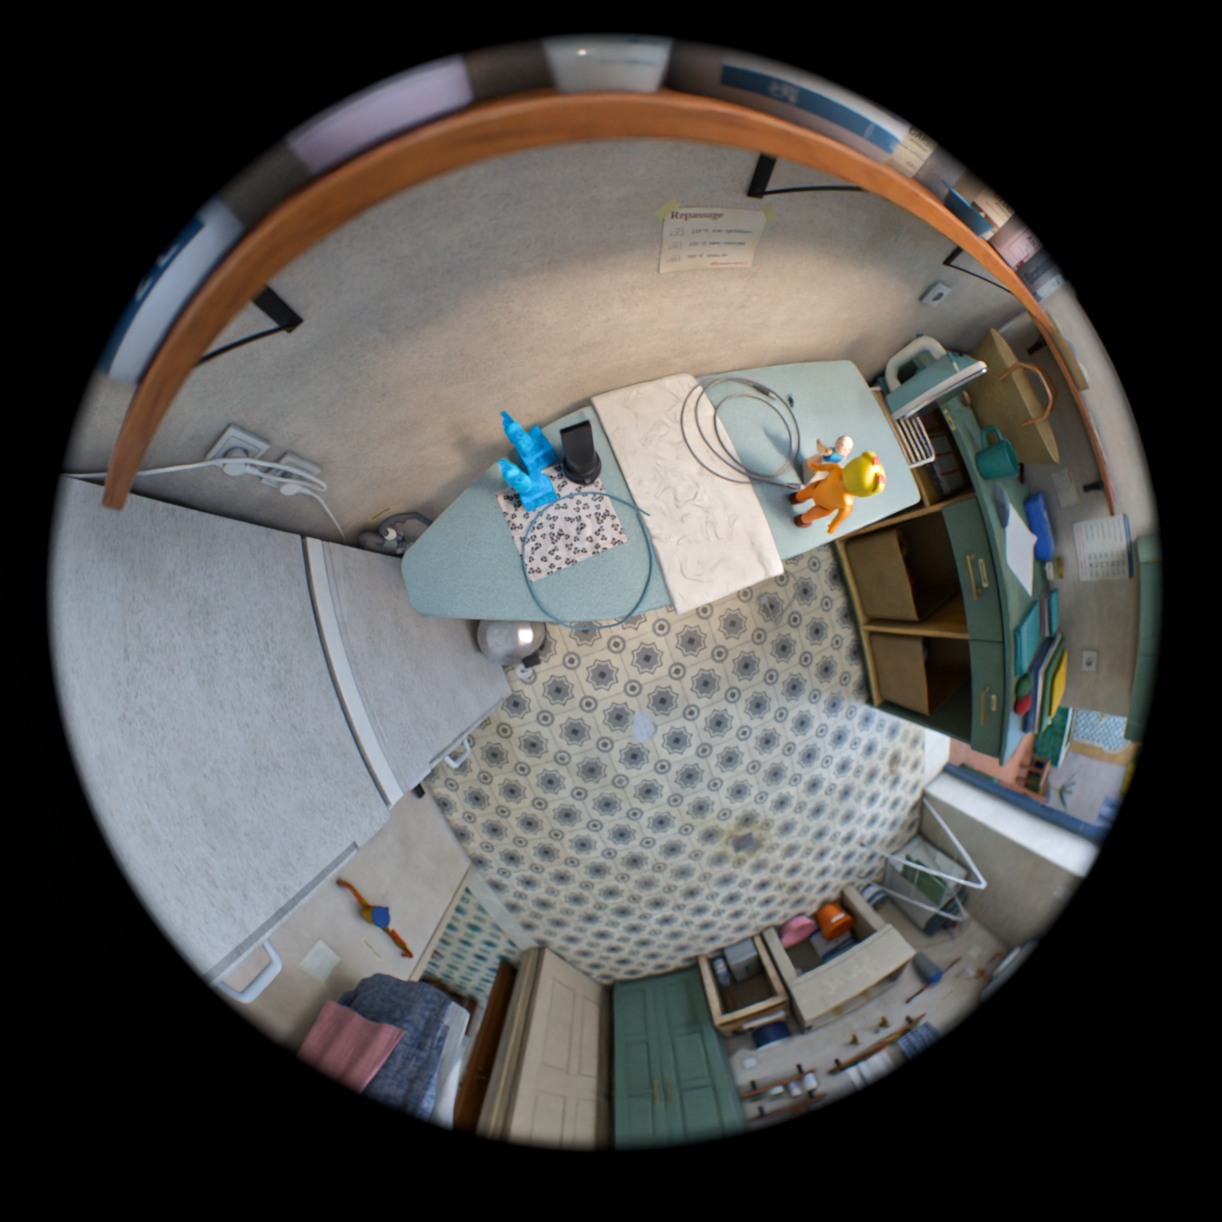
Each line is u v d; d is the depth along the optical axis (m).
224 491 0.283
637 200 0.184
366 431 0.396
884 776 1.324
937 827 1.107
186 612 0.193
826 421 0.503
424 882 0.951
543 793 1.345
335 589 0.542
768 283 0.336
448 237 0.174
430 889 0.953
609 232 0.226
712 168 0.136
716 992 0.966
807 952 1.135
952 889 0.654
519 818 1.340
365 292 0.188
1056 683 0.335
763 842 1.322
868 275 0.283
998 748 0.486
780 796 1.332
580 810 1.340
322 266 0.127
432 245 0.175
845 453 0.391
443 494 0.717
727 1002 0.976
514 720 1.358
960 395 0.485
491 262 0.227
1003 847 0.476
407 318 0.251
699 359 0.533
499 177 0.124
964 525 0.581
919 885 0.841
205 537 0.240
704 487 0.497
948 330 0.397
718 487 0.497
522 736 1.355
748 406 0.505
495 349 0.366
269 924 0.105
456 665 0.969
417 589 0.498
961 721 0.758
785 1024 0.541
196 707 0.175
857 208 0.144
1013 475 0.368
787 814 1.327
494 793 1.346
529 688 1.363
